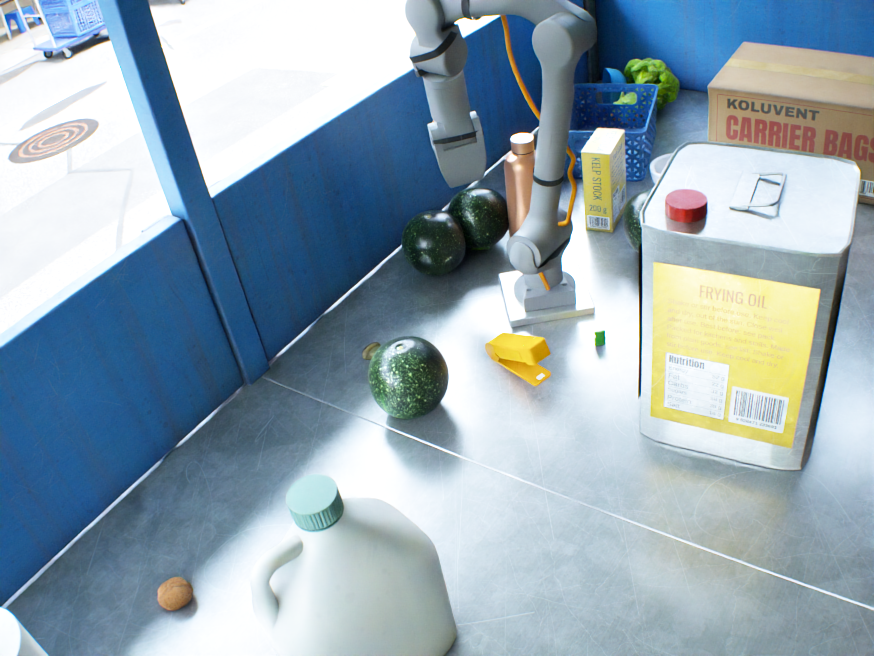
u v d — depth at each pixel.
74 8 6.657
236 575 0.986
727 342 0.904
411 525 0.778
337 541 0.702
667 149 1.727
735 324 0.884
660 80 1.851
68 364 0.998
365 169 1.409
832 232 0.812
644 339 0.974
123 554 1.038
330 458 1.130
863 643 0.771
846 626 0.791
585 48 1.040
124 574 1.010
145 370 1.109
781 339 0.864
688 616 0.842
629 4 1.934
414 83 1.463
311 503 0.688
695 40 1.890
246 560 1.003
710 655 0.800
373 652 0.752
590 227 1.501
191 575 0.995
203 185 1.108
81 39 6.826
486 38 1.624
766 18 1.751
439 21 1.126
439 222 1.390
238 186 1.173
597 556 0.928
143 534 1.063
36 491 0.996
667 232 0.857
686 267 0.872
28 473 0.980
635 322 1.266
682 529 0.937
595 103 1.821
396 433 1.151
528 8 1.046
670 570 0.894
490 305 1.363
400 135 1.468
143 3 0.946
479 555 0.958
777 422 0.936
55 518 1.030
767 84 1.461
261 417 1.224
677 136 1.772
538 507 1.002
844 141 1.391
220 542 1.034
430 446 1.119
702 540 0.919
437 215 1.403
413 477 1.077
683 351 0.944
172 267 1.107
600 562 0.921
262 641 0.902
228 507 1.083
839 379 1.088
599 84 1.791
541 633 0.858
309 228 1.326
